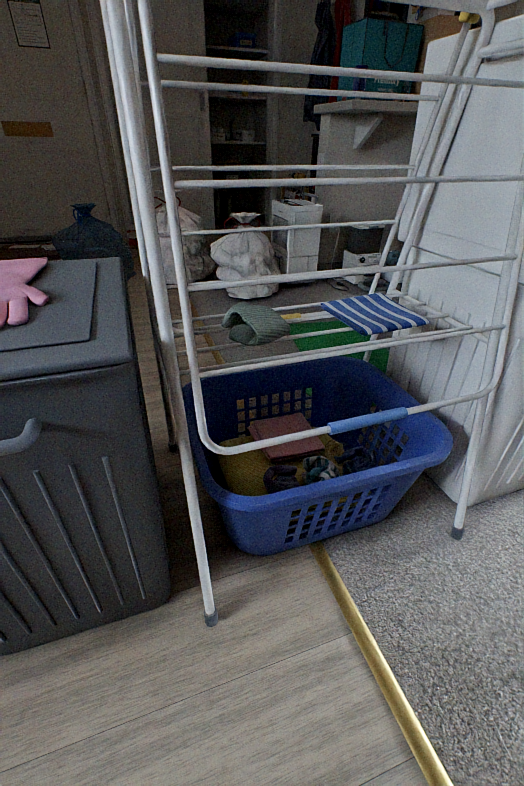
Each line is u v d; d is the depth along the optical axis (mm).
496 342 680
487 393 663
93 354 406
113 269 667
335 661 659
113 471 499
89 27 2629
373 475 684
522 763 554
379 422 601
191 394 915
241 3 3151
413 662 659
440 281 846
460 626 709
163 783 532
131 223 3354
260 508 627
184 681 632
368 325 690
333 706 607
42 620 632
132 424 477
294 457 927
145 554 621
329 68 418
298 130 3402
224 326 659
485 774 544
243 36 3194
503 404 761
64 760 550
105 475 498
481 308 760
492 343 683
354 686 629
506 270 633
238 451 537
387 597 753
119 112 523
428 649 677
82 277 614
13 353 405
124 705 605
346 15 2589
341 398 1096
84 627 684
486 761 555
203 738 572
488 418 798
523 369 707
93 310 509
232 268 2015
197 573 790
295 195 3363
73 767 544
